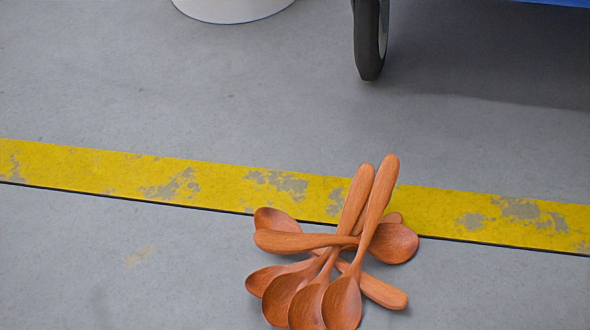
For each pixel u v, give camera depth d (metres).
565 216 1.174
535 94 1.340
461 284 1.112
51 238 1.204
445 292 1.105
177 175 1.270
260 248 1.062
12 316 1.118
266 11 1.502
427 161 1.259
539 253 1.136
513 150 1.263
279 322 1.075
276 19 1.504
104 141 1.328
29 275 1.162
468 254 1.143
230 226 1.200
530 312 1.076
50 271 1.165
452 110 1.327
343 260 1.121
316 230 1.186
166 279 1.146
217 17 1.497
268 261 1.156
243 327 1.089
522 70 1.379
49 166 1.299
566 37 1.428
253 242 1.179
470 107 1.329
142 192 1.252
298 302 1.085
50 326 1.105
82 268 1.166
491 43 1.428
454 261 1.137
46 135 1.345
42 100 1.402
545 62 1.389
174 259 1.167
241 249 1.172
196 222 1.209
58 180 1.278
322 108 1.347
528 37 1.433
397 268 1.135
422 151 1.273
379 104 1.345
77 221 1.223
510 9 1.486
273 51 1.446
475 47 1.423
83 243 1.195
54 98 1.403
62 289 1.144
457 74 1.381
